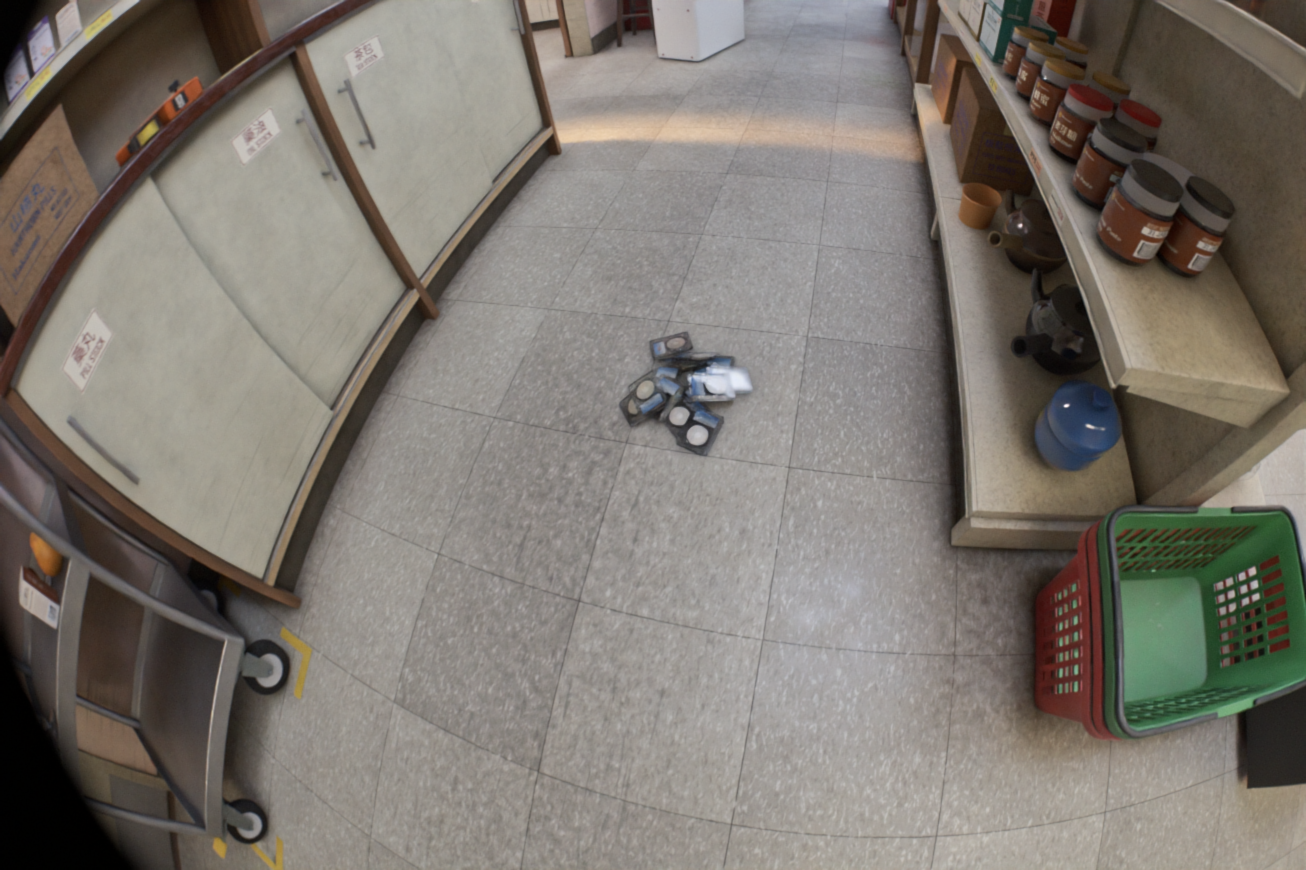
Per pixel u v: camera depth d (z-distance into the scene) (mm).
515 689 619
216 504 466
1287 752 331
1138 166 421
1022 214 926
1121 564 628
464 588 714
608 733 592
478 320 1095
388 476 833
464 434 904
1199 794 425
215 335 475
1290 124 351
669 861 467
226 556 470
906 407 955
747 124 1663
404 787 468
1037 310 802
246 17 409
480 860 416
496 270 1205
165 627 358
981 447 744
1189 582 644
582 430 919
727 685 650
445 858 401
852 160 1510
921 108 1488
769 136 1605
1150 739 525
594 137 1639
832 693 642
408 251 969
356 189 767
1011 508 679
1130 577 658
